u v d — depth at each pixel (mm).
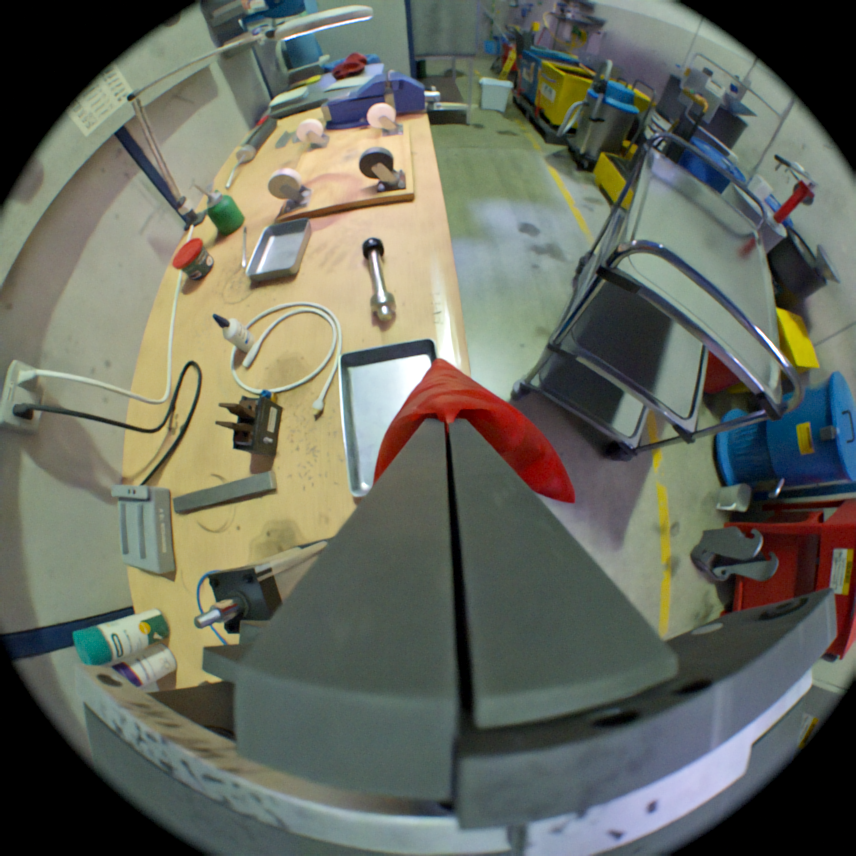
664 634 1046
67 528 236
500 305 1429
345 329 441
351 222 496
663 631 1051
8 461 125
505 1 1667
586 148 1547
